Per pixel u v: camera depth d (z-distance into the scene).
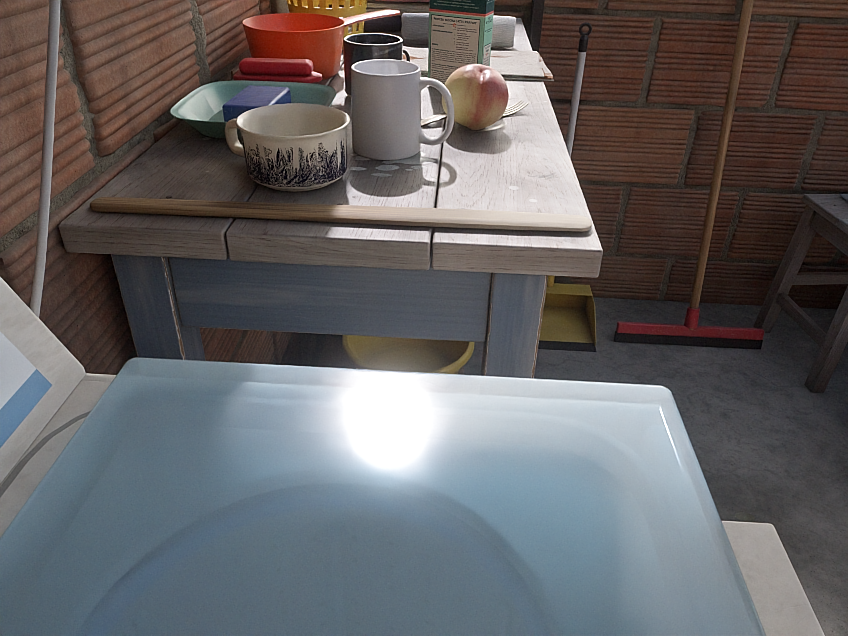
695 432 1.595
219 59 1.039
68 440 0.360
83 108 0.676
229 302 0.714
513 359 0.725
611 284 2.072
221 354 1.118
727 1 1.634
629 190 1.909
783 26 1.656
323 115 0.741
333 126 0.737
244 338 1.237
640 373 1.781
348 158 0.787
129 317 0.722
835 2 1.623
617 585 0.318
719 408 1.670
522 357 0.723
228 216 0.640
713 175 1.735
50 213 0.634
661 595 0.314
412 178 0.740
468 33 0.994
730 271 2.025
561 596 0.312
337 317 0.717
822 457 1.536
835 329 1.646
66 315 0.660
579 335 1.912
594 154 1.853
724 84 1.737
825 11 1.634
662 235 1.973
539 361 1.813
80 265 0.676
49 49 0.444
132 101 0.765
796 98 1.746
